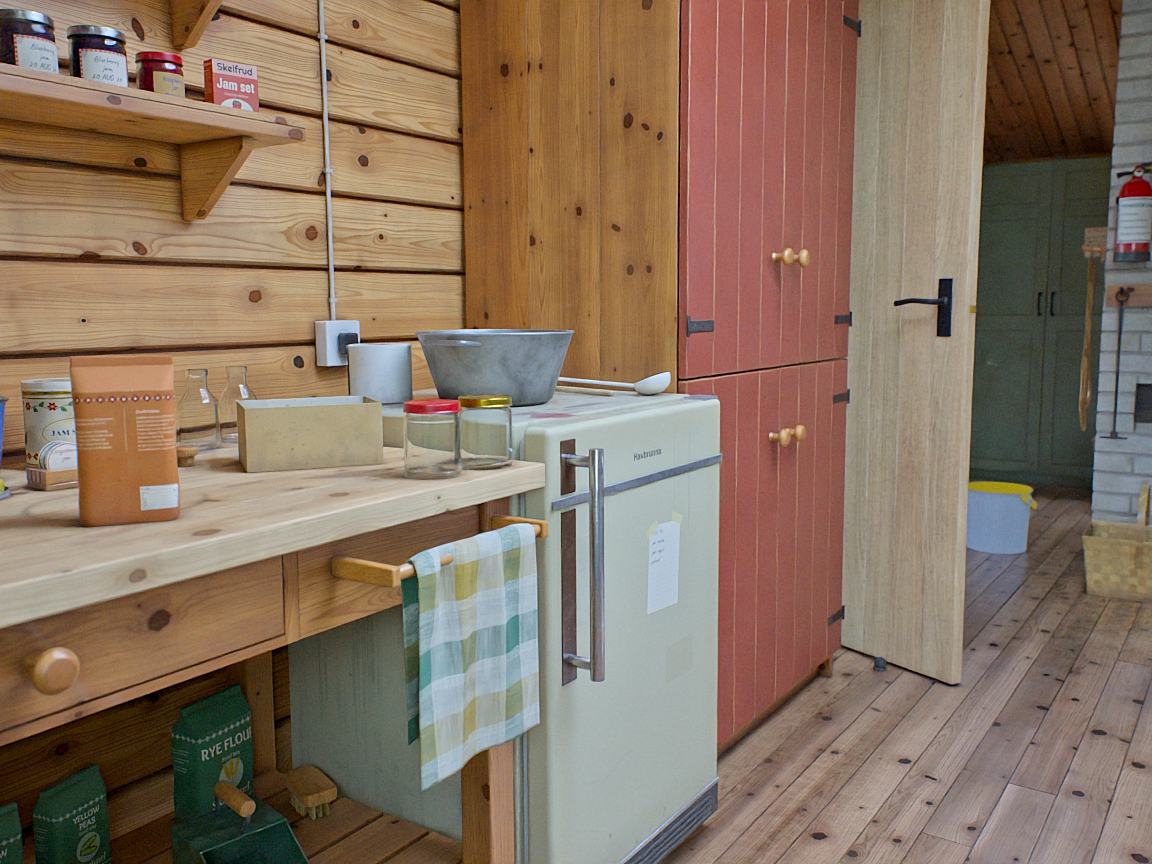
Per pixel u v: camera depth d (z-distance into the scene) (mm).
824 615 2636
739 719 2229
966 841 1936
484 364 1641
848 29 2514
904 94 2691
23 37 1321
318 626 1150
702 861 1866
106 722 1602
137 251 1595
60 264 1501
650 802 1737
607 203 1992
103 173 1545
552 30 2024
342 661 1719
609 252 2001
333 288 1918
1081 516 4828
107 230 1553
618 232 1984
